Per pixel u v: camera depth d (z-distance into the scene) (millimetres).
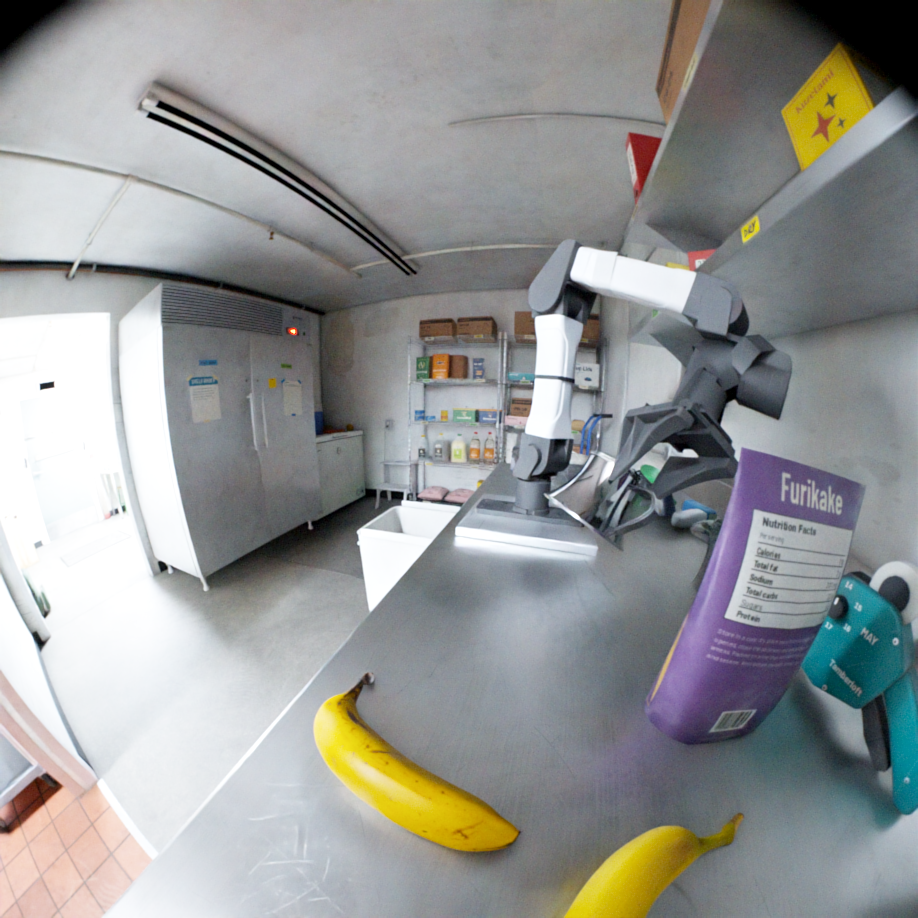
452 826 109
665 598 328
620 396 1835
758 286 230
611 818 120
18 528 1638
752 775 111
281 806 130
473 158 820
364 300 2943
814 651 151
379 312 3053
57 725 527
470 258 1960
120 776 600
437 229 1528
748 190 209
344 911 79
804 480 101
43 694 582
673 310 245
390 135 662
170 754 770
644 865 73
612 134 497
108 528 2913
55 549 2240
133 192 505
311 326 3191
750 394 206
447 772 162
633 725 179
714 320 203
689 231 455
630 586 358
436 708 210
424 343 3054
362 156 785
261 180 807
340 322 3230
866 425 176
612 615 306
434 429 3392
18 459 1807
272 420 2101
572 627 292
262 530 2189
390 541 1023
